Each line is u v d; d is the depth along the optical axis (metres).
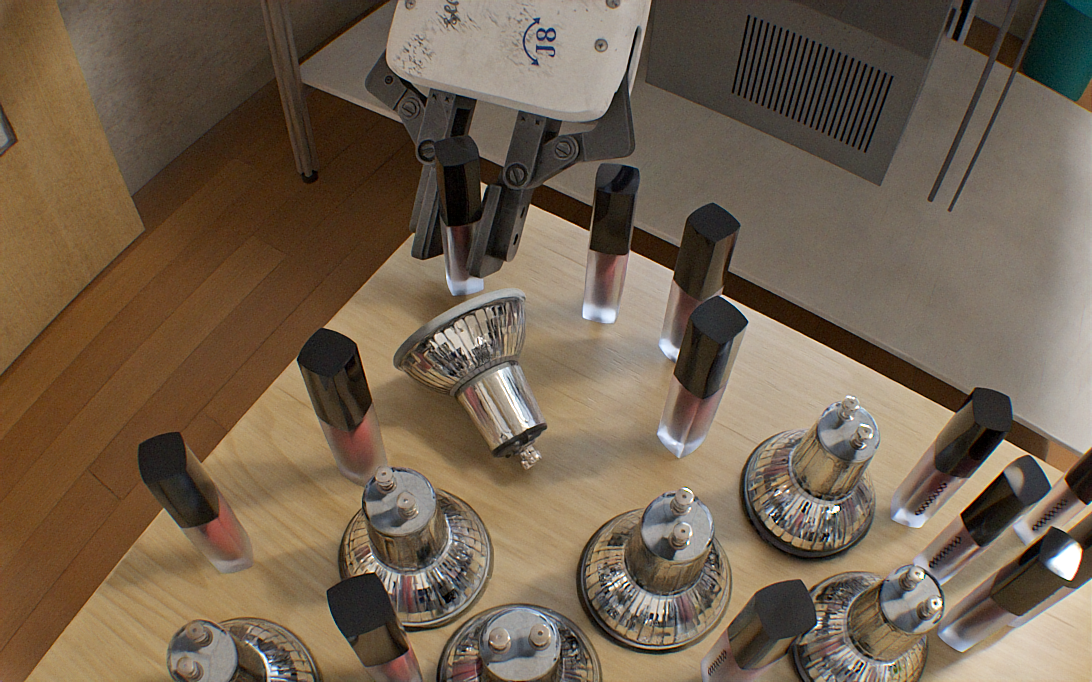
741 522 0.319
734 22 1.123
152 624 0.285
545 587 0.302
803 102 1.155
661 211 1.130
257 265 1.355
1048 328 1.036
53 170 1.131
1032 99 1.365
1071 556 0.224
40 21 0.973
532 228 0.405
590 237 0.333
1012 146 1.270
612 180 0.312
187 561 0.301
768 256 1.089
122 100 1.322
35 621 0.975
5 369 1.201
